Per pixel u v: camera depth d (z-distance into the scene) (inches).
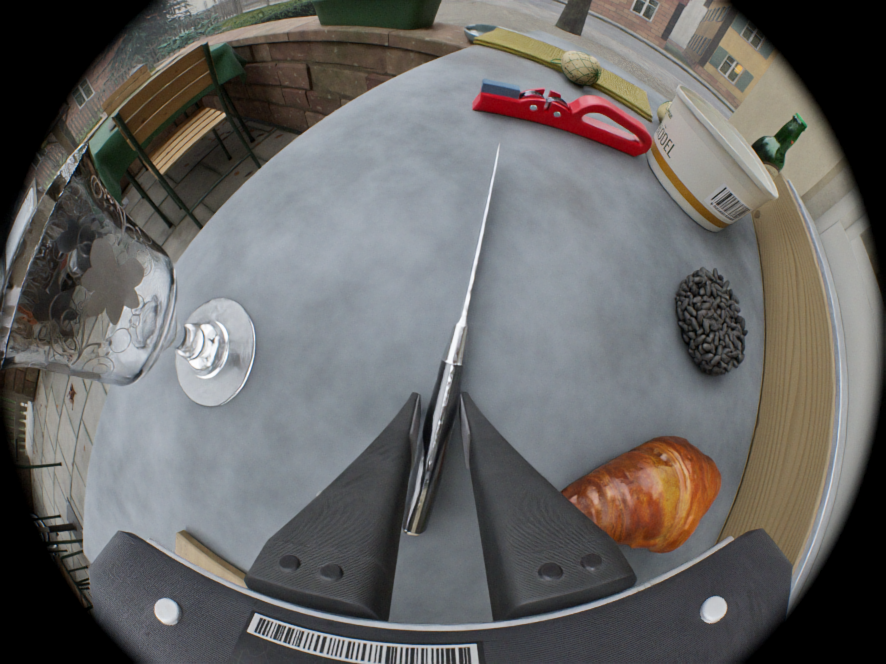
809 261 5.17
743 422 6.82
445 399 5.42
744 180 5.42
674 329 7.40
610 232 8.06
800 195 7.43
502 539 2.07
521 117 9.14
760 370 7.51
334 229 7.27
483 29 21.88
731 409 6.90
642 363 7.00
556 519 2.19
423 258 7.22
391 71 29.02
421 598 5.10
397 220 7.47
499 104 8.70
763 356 7.78
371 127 8.50
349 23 22.63
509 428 6.33
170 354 6.00
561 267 7.50
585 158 8.99
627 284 7.60
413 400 5.54
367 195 7.63
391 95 9.19
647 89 13.46
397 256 7.18
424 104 9.08
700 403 6.85
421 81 9.66
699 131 5.85
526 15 104.95
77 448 27.07
